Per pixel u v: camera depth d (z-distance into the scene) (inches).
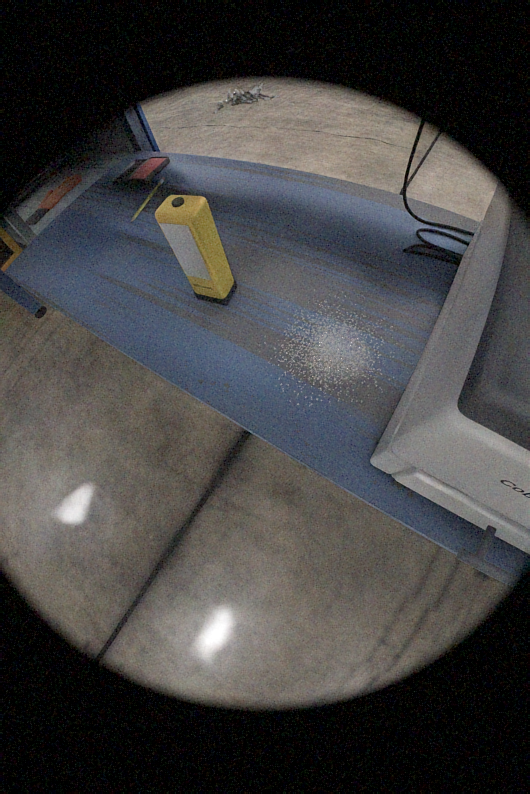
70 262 22.58
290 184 21.71
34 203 33.51
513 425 4.18
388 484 12.51
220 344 16.73
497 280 6.20
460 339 7.00
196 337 17.20
